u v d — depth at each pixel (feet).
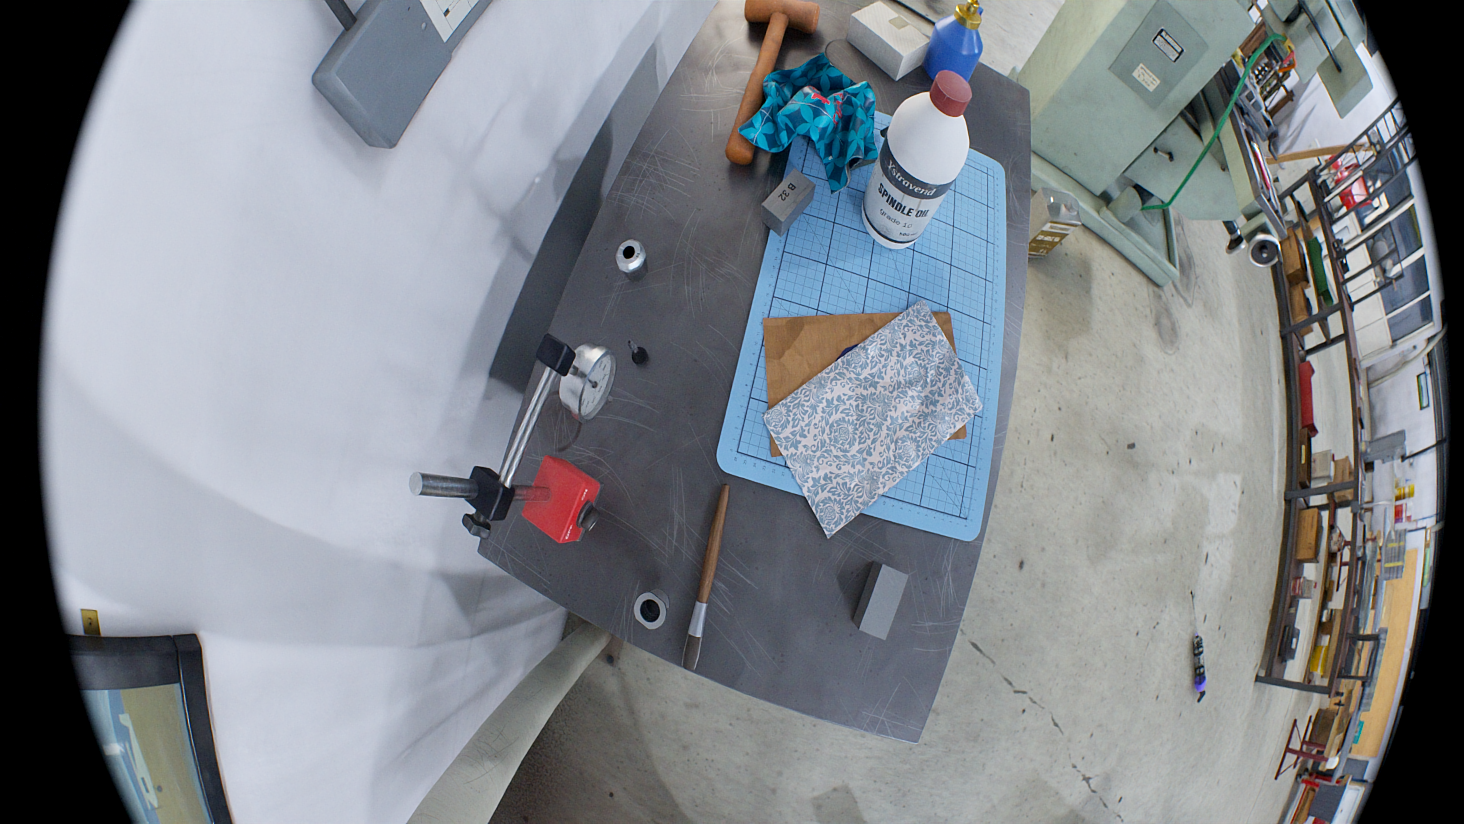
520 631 3.005
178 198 0.275
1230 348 4.567
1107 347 4.530
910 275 1.544
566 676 2.747
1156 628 3.905
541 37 1.397
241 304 0.578
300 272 0.768
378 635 1.389
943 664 1.334
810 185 1.493
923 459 1.432
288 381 0.810
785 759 3.844
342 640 1.150
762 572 1.395
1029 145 1.682
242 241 0.530
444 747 2.023
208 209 0.386
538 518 1.245
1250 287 4.811
